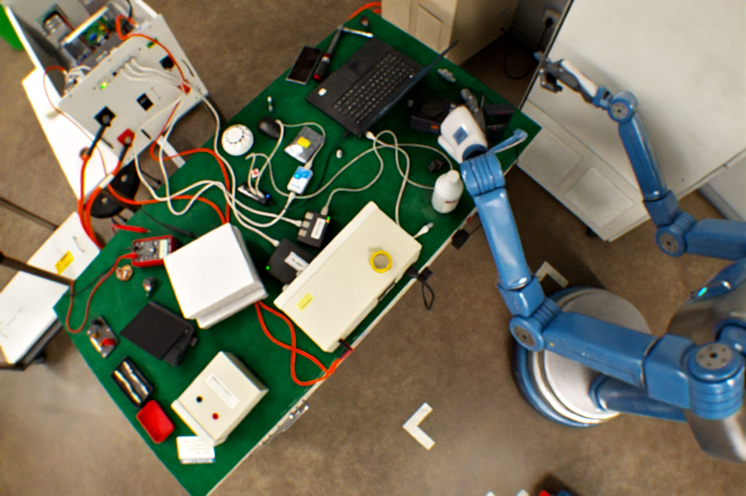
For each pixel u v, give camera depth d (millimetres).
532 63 2205
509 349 1783
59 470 1649
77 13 1408
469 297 1860
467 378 1755
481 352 1785
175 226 1208
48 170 2159
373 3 2224
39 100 1389
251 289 1073
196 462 1004
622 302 1544
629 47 1016
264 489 1637
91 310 1139
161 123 1272
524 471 1619
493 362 1770
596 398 1395
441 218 1185
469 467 1639
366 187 1216
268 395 1058
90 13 1284
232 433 1029
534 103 1521
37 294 1751
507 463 1635
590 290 1634
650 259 1871
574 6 1056
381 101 1284
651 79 1034
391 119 1286
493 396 1726
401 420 1713
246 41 2350
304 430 1713
